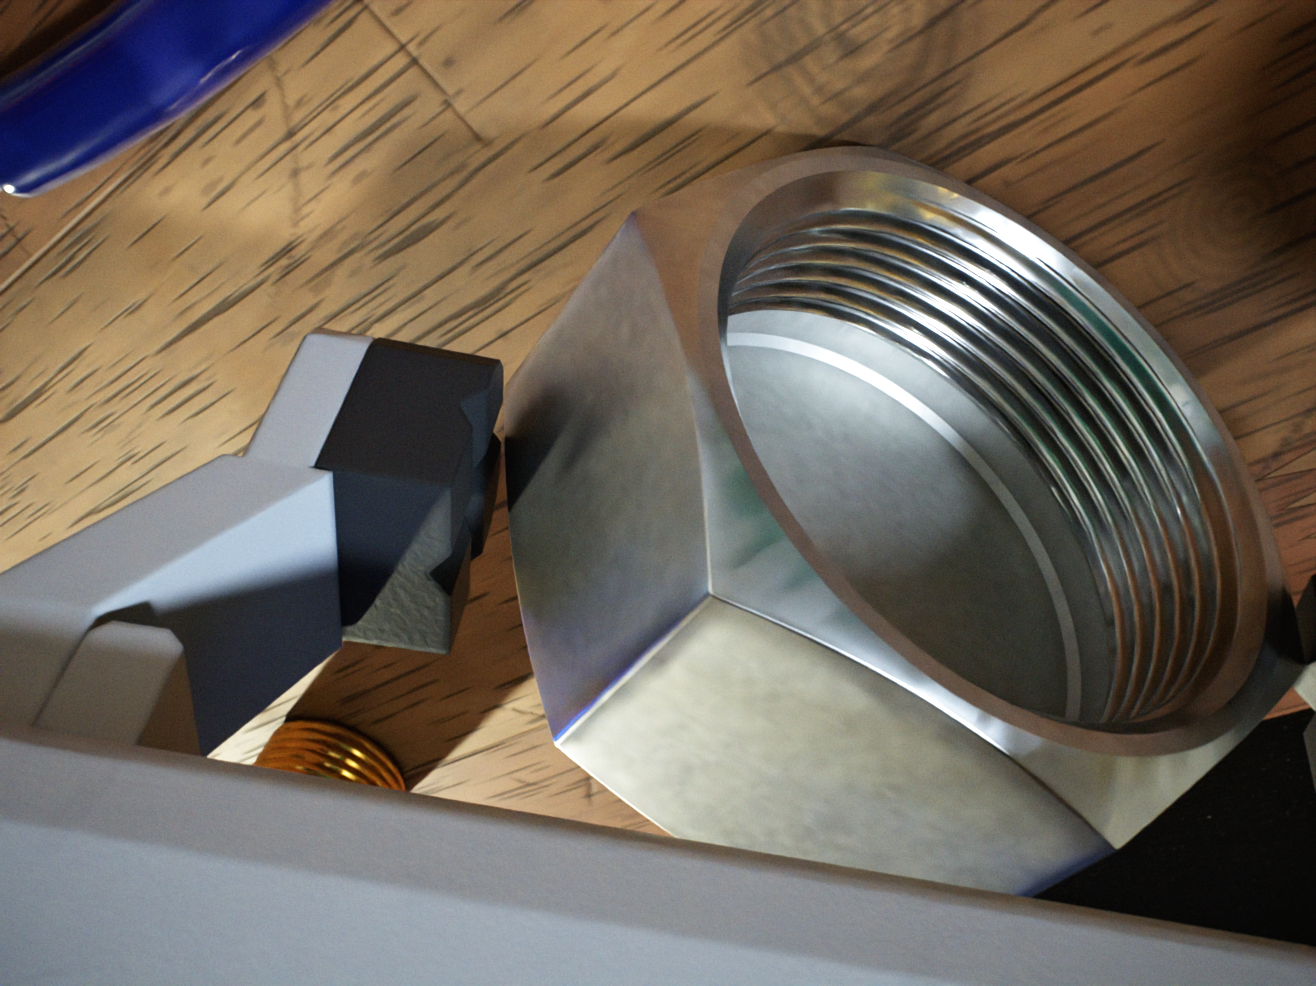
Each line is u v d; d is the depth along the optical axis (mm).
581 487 113
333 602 115
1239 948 77
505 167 148
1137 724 107
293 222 160
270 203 159
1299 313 134
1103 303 134
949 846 106
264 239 163
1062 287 134
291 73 148
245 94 151
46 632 92
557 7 135
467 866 75
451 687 206
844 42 130
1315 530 149
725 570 97
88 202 166
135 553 98
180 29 135
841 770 104
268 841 75
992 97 129
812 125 136
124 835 74
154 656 92
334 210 157
